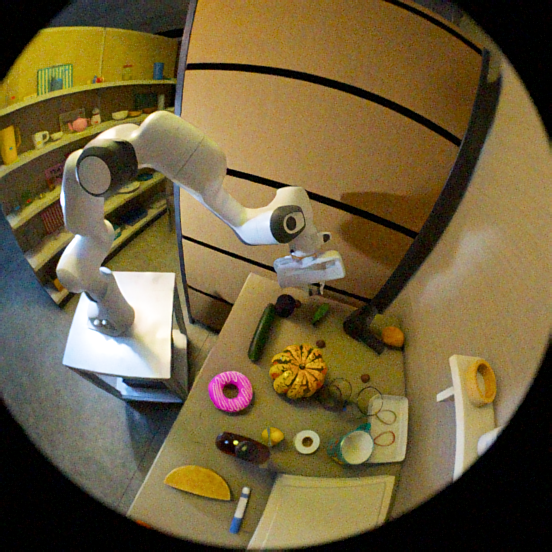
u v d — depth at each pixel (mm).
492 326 244
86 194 327
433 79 322
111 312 570
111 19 1015
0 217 1559
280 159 607
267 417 386
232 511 179
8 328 741
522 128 173
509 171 252
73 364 455
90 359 499
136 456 604
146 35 1138
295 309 658
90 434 583
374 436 339
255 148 610
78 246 411
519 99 149
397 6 229
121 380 848
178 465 251
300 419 388
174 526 111
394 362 528
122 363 537
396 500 158
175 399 875
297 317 635
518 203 225
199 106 574
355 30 326
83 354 501
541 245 146
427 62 301
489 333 246
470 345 292
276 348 541
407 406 380
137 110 1562
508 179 258
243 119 567
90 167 241
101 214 405
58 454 338
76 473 309
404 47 304
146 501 148
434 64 294
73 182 295
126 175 291
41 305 1071
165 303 773
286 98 499
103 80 937
